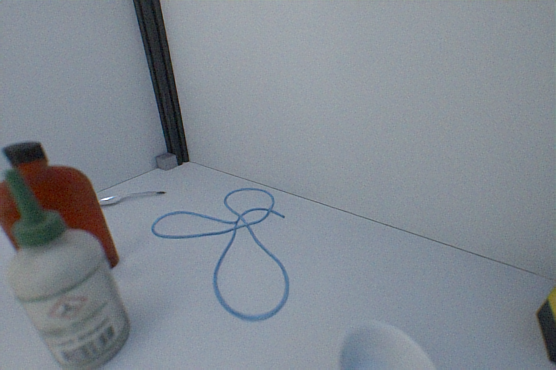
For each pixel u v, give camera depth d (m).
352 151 0.489
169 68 0.650
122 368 0.292
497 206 0.403
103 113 0.587
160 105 0.681
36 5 0.462
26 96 0.478
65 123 0.534
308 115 0.509
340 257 0.434
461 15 0.342
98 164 0.604
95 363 0.286
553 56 0.315
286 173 0.596
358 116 0.458
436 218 0.457
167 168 0.718
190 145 0.744
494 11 0.326
